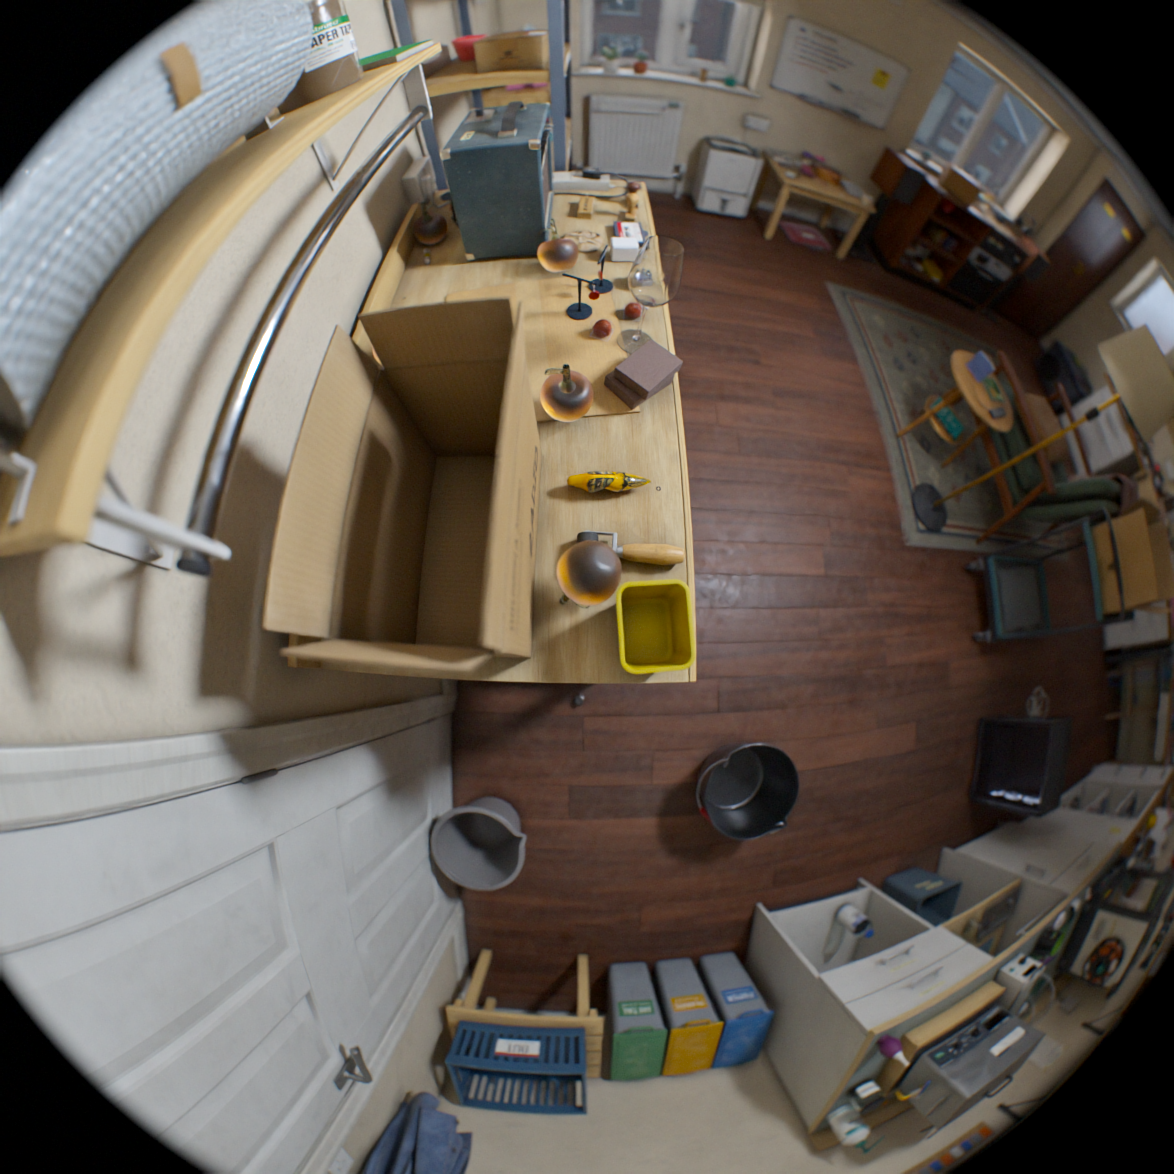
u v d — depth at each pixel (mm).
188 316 282
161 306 113
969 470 1652
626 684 1476
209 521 215
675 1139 454
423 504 620
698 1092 673
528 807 1393
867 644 1494
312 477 341
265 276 391
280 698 534
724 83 1132
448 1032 901
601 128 1525
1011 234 1102
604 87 1263
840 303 1847
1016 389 1097
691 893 1319
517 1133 502
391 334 380
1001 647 1476
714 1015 873
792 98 1098
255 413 452
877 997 567
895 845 1319
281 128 154
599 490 634
